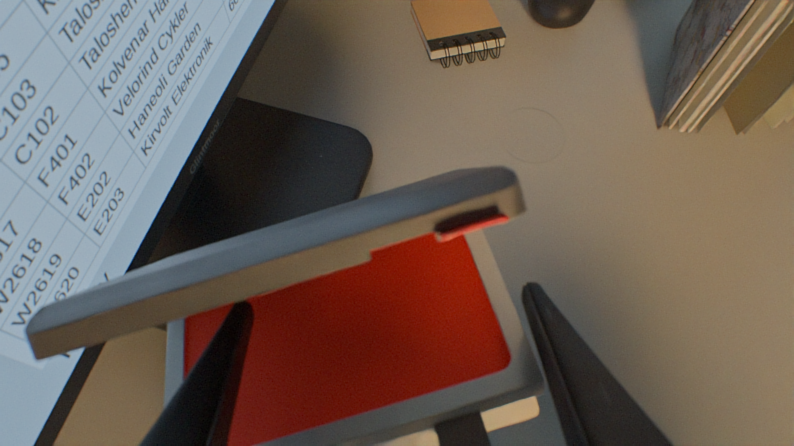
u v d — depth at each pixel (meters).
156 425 0.123
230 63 0.384
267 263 0.112
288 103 0.535
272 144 0.499
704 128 0.534
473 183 0.116
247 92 0.540
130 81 0.286
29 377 0.272
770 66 0.479
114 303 0.113
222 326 0.150
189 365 0.165
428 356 0.152
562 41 0.575
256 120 0.510
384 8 0.589
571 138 0.525
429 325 0.158
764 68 0.486
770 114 0.529
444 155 0.515
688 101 0.495
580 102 0.543
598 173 0.510
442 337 0.155
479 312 0.157
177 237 0.460
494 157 0.515
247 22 0.391
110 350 0.434
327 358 0.157
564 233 0.484
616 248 0.479
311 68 0.554
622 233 0.485
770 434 0.418
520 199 0.112
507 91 0.547
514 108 0.538
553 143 0.523
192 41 0.331
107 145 0.282
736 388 0.432
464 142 0.521
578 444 0.117
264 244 0.117
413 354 0.153
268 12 0.419
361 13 0.585
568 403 0.124
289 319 0.168
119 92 0.280
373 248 0.112
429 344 0.154
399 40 0.571
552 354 0.137
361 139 0.503
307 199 0.477
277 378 0.157
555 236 0.483
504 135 0.525
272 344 0.164
